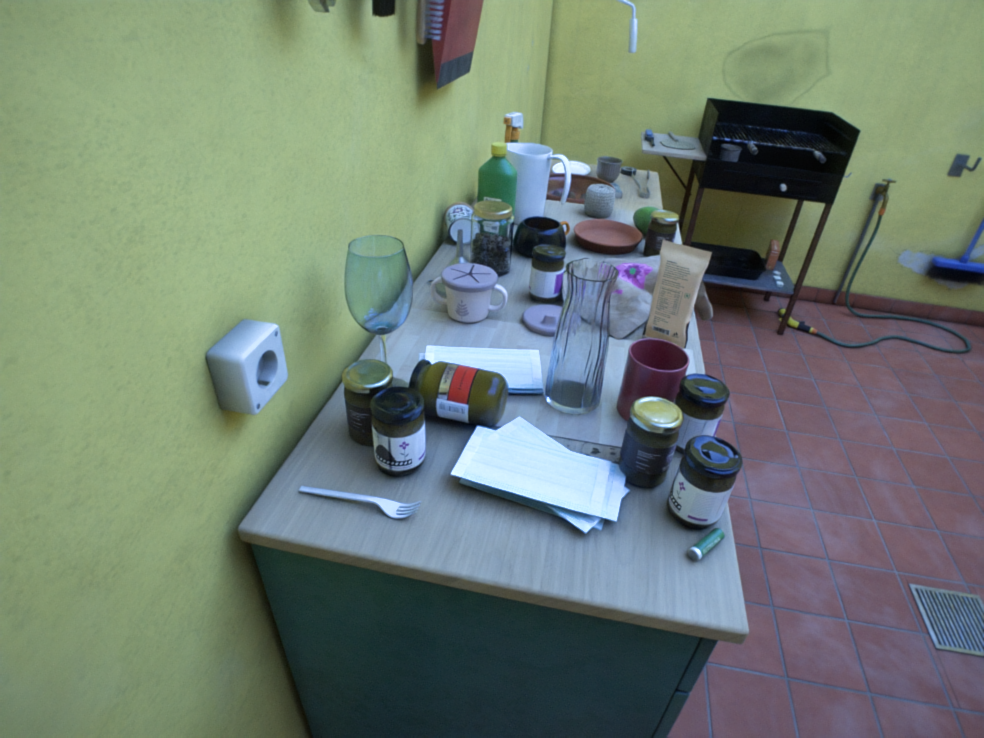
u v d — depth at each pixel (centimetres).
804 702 132.2
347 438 73.6
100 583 44.7
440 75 97.8
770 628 147.9
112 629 46.7
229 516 62.2
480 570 58.6
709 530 64.6
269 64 56.2
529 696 71.9
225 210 53.4
